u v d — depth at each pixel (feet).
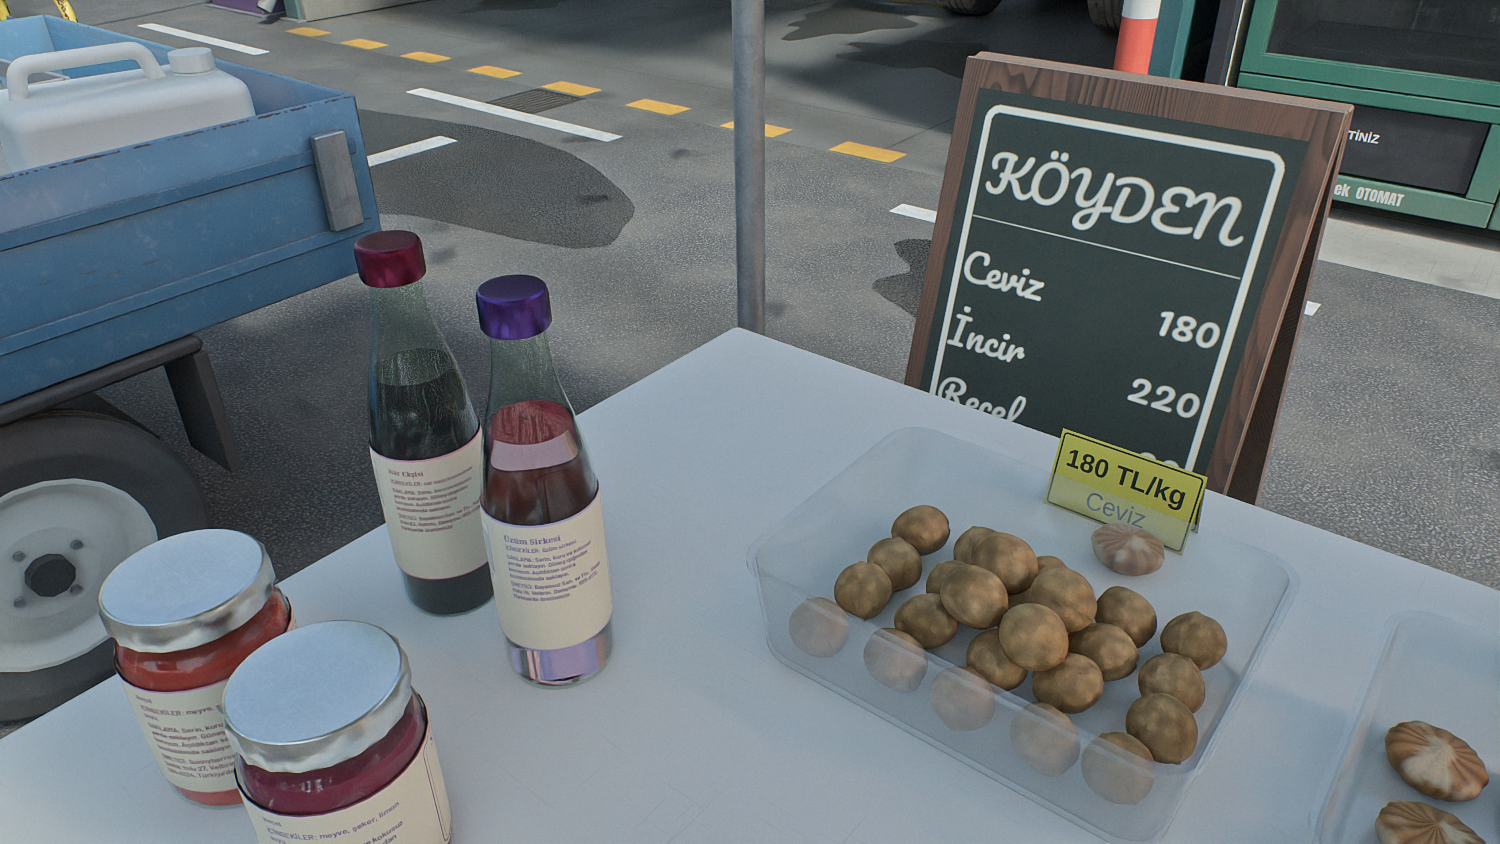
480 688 1.795
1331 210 10.380
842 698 1.769
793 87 14.689
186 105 4.754
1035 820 1.559
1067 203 4.777
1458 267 9.160
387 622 1.938
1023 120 4.819
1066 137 4.717
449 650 1.875
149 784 1.629
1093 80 4.596
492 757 1.668
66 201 4.149
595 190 11.064
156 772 1.649
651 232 10.029
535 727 1.720
